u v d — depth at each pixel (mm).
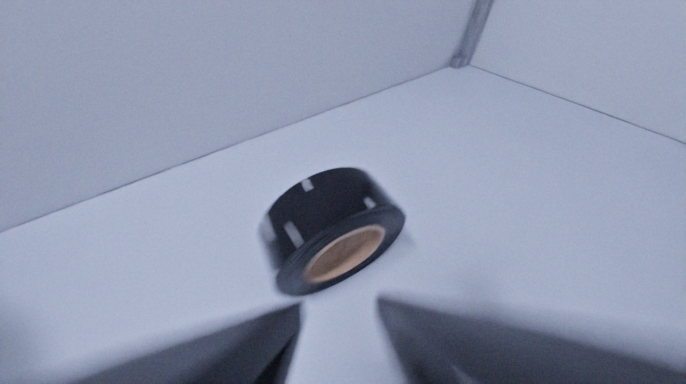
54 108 252
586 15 410
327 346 205
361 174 180
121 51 253
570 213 294
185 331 215
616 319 213
